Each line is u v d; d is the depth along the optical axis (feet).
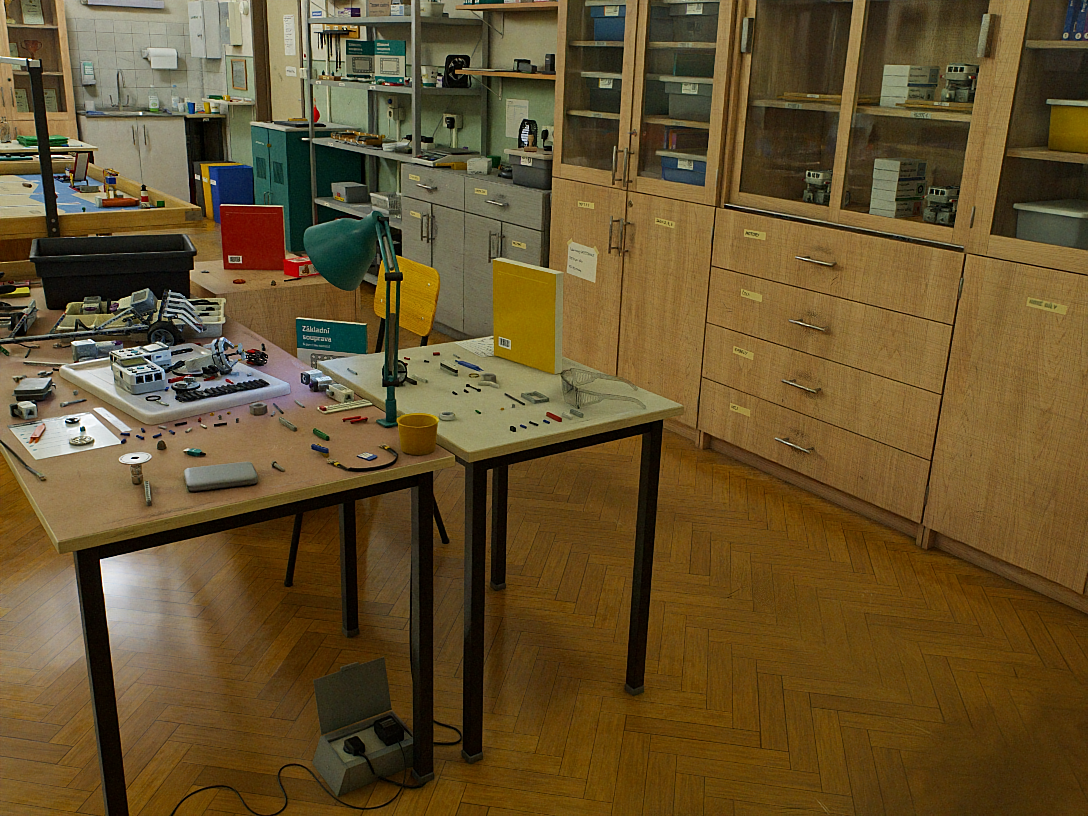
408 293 10.073
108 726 5.465
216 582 9.405
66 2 28.352
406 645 8.508
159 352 7.422
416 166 17.600
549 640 8.653
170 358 7.499
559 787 6.912
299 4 24.595
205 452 6.091
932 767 7.238
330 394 7.083
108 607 8.926
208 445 6.199
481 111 18.678
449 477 11.920
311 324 9.571
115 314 8.252
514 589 9.463
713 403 12.655
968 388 9.782
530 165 15.033
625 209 13.395
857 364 10.792
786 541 10.606
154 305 8.234
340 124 23.504
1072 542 9.183
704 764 7.188
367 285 21.578
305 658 8.278
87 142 27.926
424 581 6.433
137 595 9.136
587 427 6.747
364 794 6.784
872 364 10.637
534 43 17.365
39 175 18.853
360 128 22.796
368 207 20.956
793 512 11.301
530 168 15.113
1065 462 9.118
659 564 10.028
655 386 13.495
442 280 17.413
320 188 22.661
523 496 11.473
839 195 10.742
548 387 7.512
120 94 29.536
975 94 9.349
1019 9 8.815
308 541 10.250
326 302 10.709
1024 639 8.919
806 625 9.023
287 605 9.057
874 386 10.660
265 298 10.309
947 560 10.314
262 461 5.987
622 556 10.164
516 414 6.921
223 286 10.329
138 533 5.167
